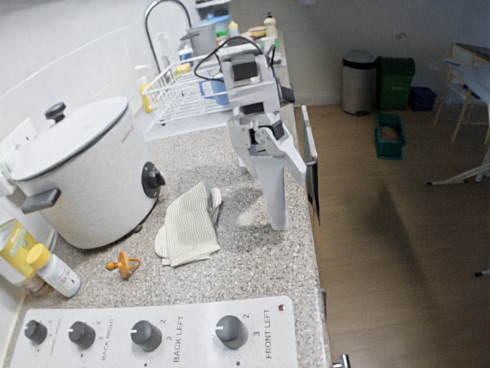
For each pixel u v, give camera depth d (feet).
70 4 1.307
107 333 1.008
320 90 8.590
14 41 0.889
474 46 7.259
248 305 1.111
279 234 1.381
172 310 1.095
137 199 1.349
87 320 1.043
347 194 5.917
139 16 2.504
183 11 2.413
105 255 1.326
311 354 0.992
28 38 1.001
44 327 0.967
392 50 7.636
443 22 6.844
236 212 1.494
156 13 2.937
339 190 6.008
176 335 1.020
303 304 1.131
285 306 1.106
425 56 7.816
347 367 1.501
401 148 6.507
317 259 4.860
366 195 5.880
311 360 0.977
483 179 6.204
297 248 1.321
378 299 4.309
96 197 1.115
